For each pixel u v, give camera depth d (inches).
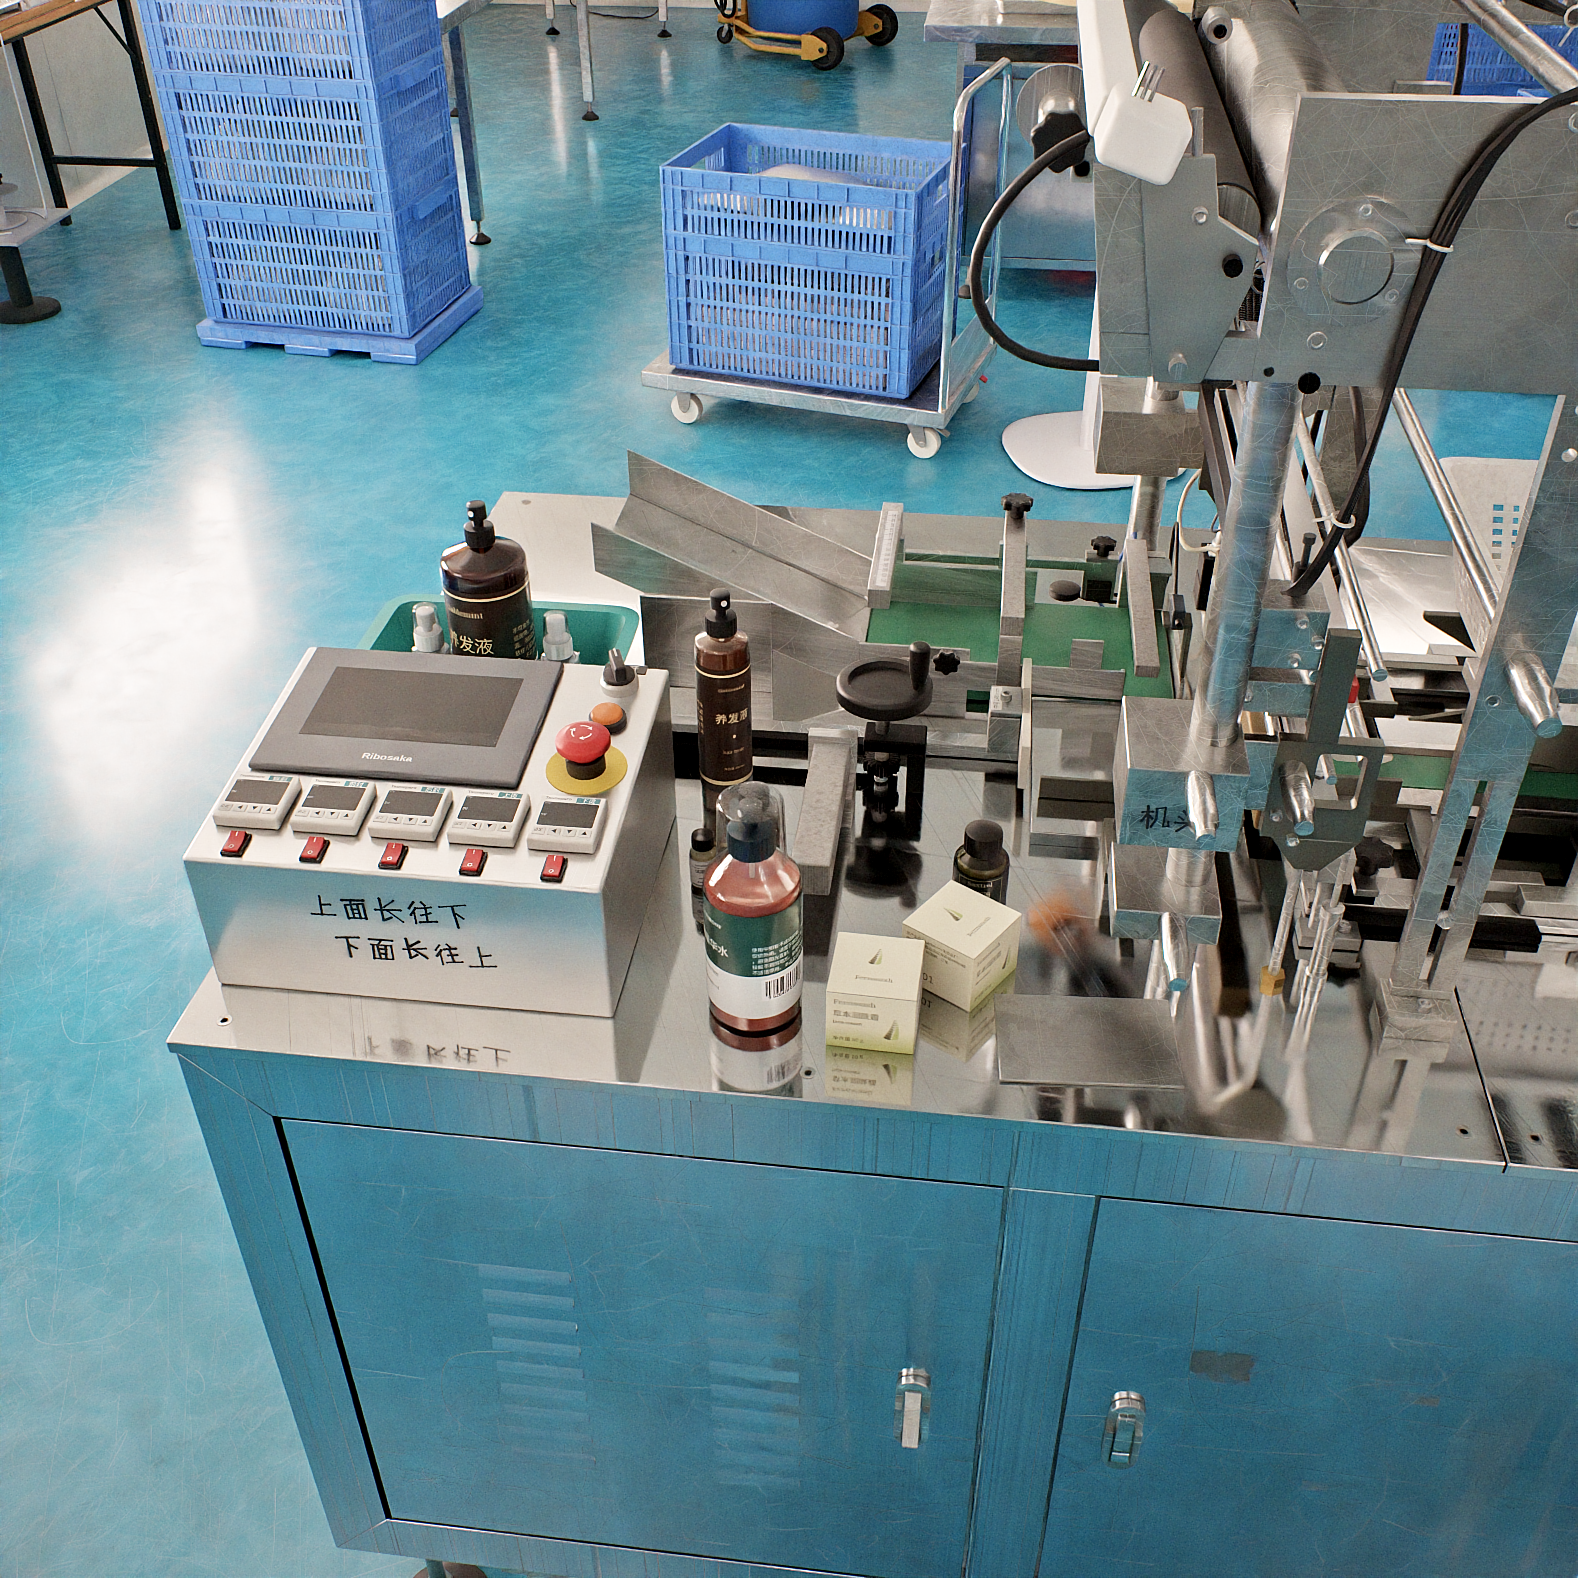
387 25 159.18
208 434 159.12
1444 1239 42.94
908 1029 43.46
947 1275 46.46
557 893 42.64
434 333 176.35
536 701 48.28
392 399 166.02
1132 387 60.00
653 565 56.46
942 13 174.26
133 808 109.17
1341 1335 45.81
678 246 149.48
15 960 96.86
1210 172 31.71
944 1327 47.90
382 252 167.87
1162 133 30.33
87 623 129.30
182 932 98.85
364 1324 51.62
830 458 153.93
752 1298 48.14
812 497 147.15
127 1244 79.90
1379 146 31.41
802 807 49.22
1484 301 32.88
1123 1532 53.13
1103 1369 48.12
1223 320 33.38
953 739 55.34
